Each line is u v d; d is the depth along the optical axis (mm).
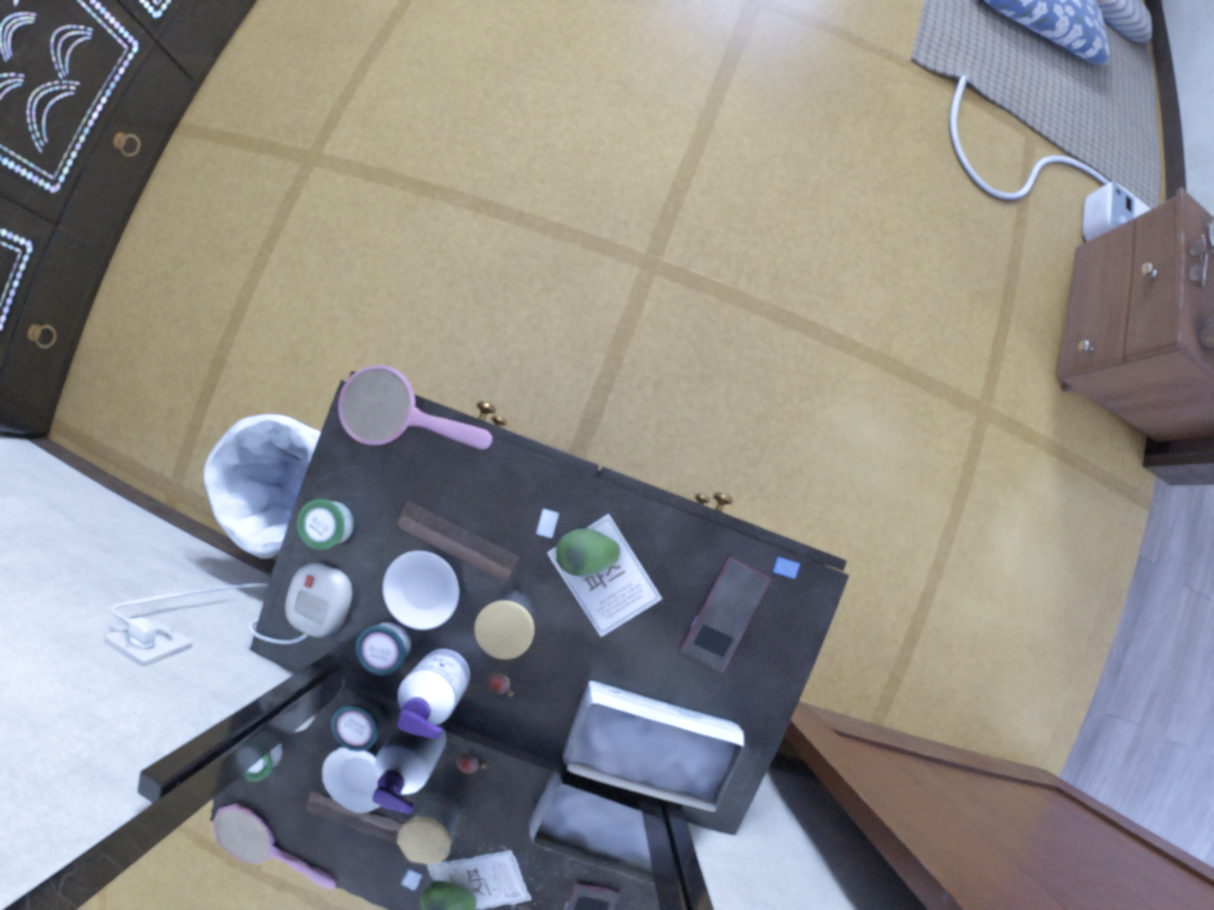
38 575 702
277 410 1345
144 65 1115
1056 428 1340
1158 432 1236
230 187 1368
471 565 853
